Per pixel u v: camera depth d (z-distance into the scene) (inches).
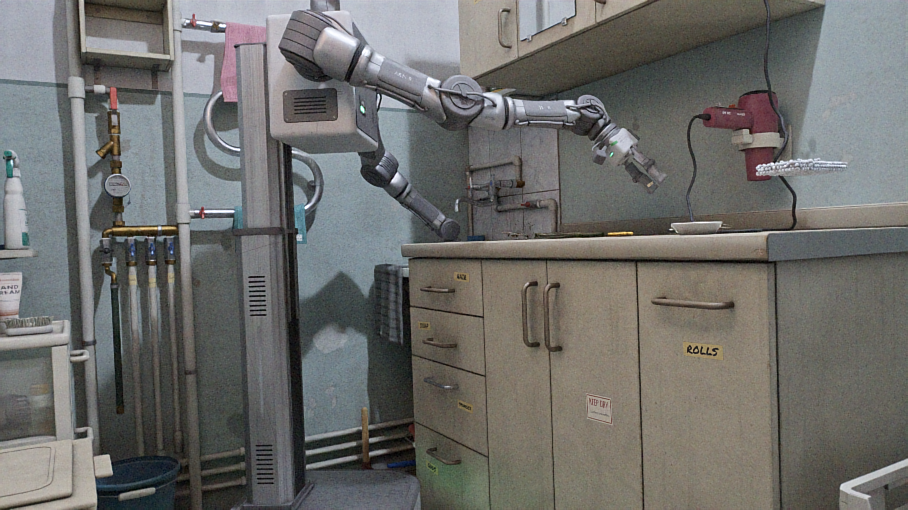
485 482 63.21
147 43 82.75
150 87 82.94
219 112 87.02
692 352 41.21
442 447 70.47
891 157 51.89
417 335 74.49
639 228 74.41
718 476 39.94
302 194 92.58
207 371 86.39
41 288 77.22
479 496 64.29
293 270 63.48
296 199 92.16
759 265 36.93
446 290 66.29
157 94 83.31
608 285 47.46
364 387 97.28
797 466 37.88
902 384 43.47
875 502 37.27
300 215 88.64
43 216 77.30
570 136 84.91
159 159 83.45
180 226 81.55
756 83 61.74
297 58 51.58
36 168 76.94
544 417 54.71
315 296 93.55
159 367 81.36
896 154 51.57
